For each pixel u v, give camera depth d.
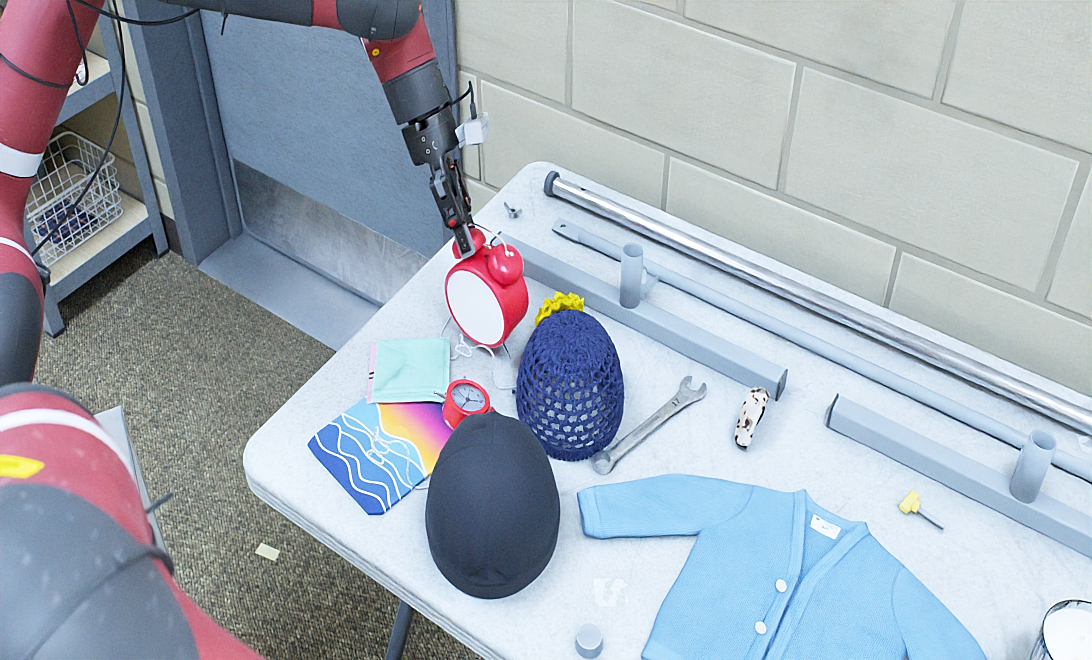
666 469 1.306
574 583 1.187
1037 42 1.257
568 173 1.763
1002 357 1.490
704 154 1.630
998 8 1.265
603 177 1.782
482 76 1.839
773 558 1.192
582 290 1.510
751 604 1.143
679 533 1.227
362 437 1.335
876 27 1.367
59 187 2.831
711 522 1.235
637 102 1.660
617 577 1.193
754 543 1.213
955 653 1.116
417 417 1.360
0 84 1.277
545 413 1.297
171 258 2.815
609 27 1.622
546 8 1.680
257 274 2.756
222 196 2.783
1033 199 1.354
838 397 1.354
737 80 1.531
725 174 1.628
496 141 1.894
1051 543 1.229
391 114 2.272
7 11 1.281
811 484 1.290
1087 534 1.201
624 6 1.588
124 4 2.385
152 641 0.422
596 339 1.337
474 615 1.156
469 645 1.172
